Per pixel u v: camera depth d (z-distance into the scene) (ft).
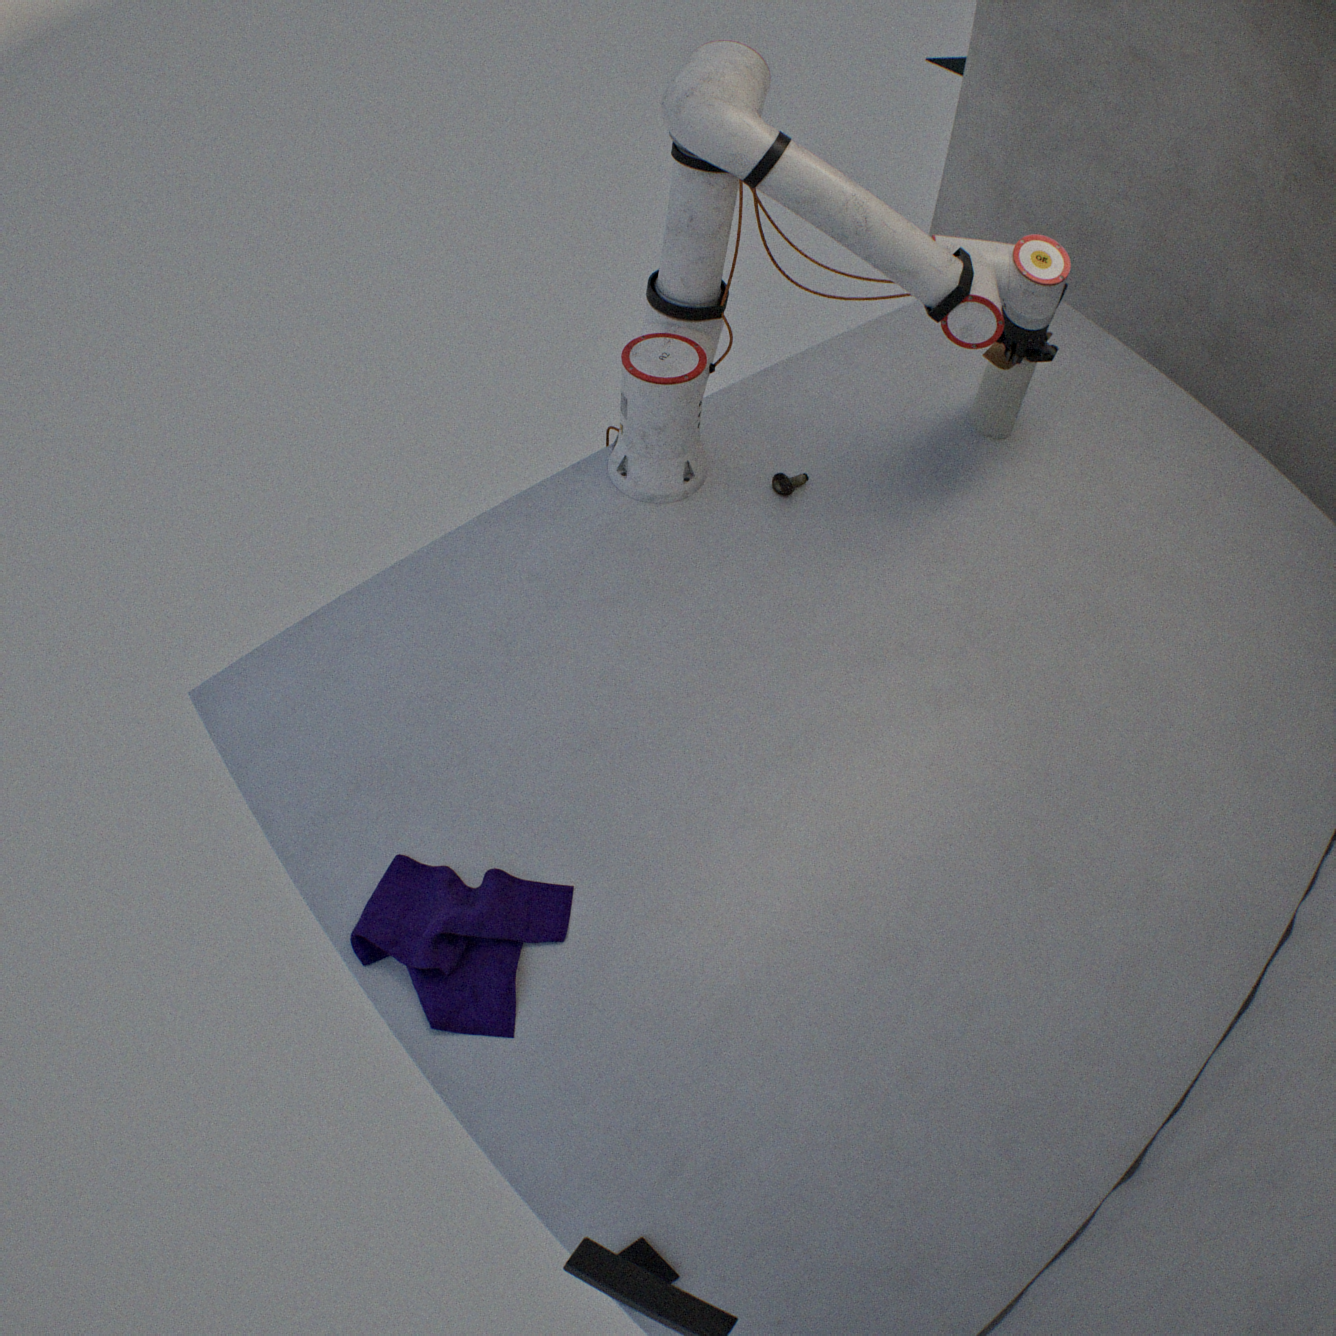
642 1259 2.562
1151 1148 2.736
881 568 4.255
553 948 3.215
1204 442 5.069
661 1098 2.925
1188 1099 2.829
